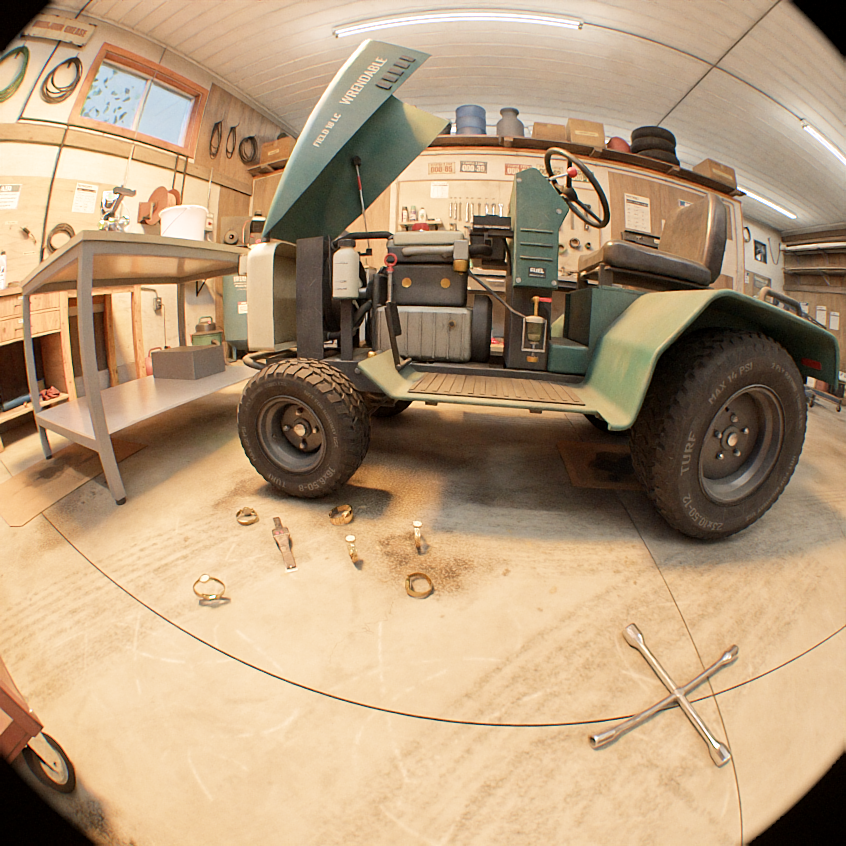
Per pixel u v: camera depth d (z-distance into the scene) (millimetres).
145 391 1227
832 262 2659
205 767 200
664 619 479
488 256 1020
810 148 1219
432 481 1097
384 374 849
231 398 1998
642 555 685
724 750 143
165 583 539
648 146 2458
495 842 143
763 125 1575
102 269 943
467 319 1038
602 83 2411
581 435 1515
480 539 805
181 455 1159
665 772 174
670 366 692
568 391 834
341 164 1236
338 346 1466
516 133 2807
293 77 2651
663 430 651
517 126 2783
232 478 1033
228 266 1585
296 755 269
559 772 240
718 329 637
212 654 410
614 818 132
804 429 510
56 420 789
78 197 1345
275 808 173
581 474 1125
